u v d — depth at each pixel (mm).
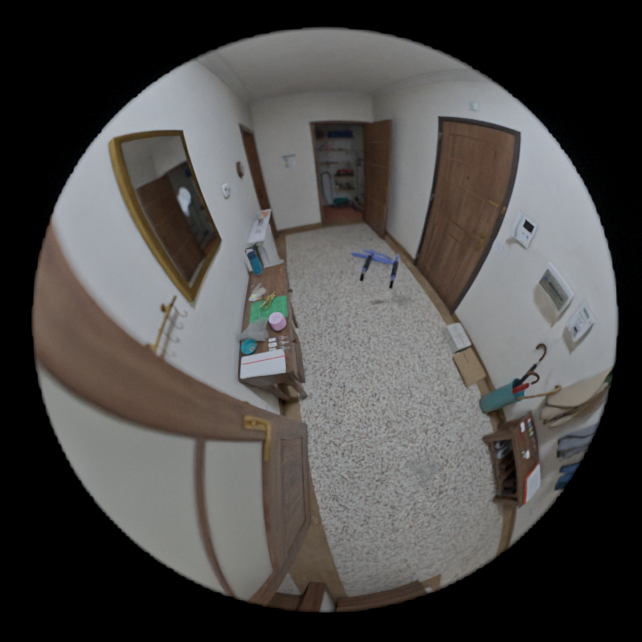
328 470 1078
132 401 126
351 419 1322
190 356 497
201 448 240
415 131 1138
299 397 1472
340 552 547
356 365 1609
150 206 283
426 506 736
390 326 1826
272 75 487
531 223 511
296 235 3231
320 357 1690
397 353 1635
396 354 1630
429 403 1305
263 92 882
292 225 3284
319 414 1371
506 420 930
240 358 856
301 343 1800
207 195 668
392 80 580
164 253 379
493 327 1188
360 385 1492
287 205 2917
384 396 1407
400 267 2401
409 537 553
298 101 1291
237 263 1079
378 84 773
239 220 1171
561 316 428
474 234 1167
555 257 399
